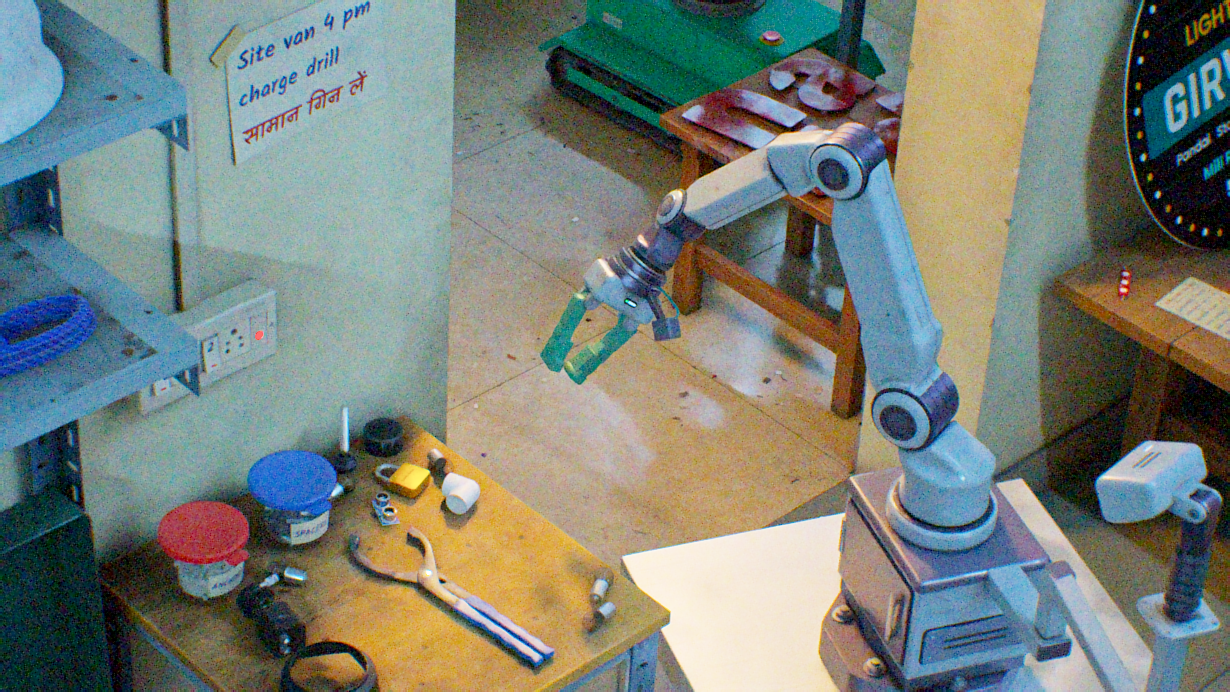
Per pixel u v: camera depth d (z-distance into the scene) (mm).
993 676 3160
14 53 2383
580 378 3163
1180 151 4233
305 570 3110
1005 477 4543
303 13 2938
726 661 3225
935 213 4297
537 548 3161
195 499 3183
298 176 3052
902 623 3081
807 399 4846
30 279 2707
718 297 5087
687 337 4979
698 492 4621
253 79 2932
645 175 5414
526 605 3080
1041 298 4366
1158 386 4530
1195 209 4294
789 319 4828
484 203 5304
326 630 3031
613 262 3116
